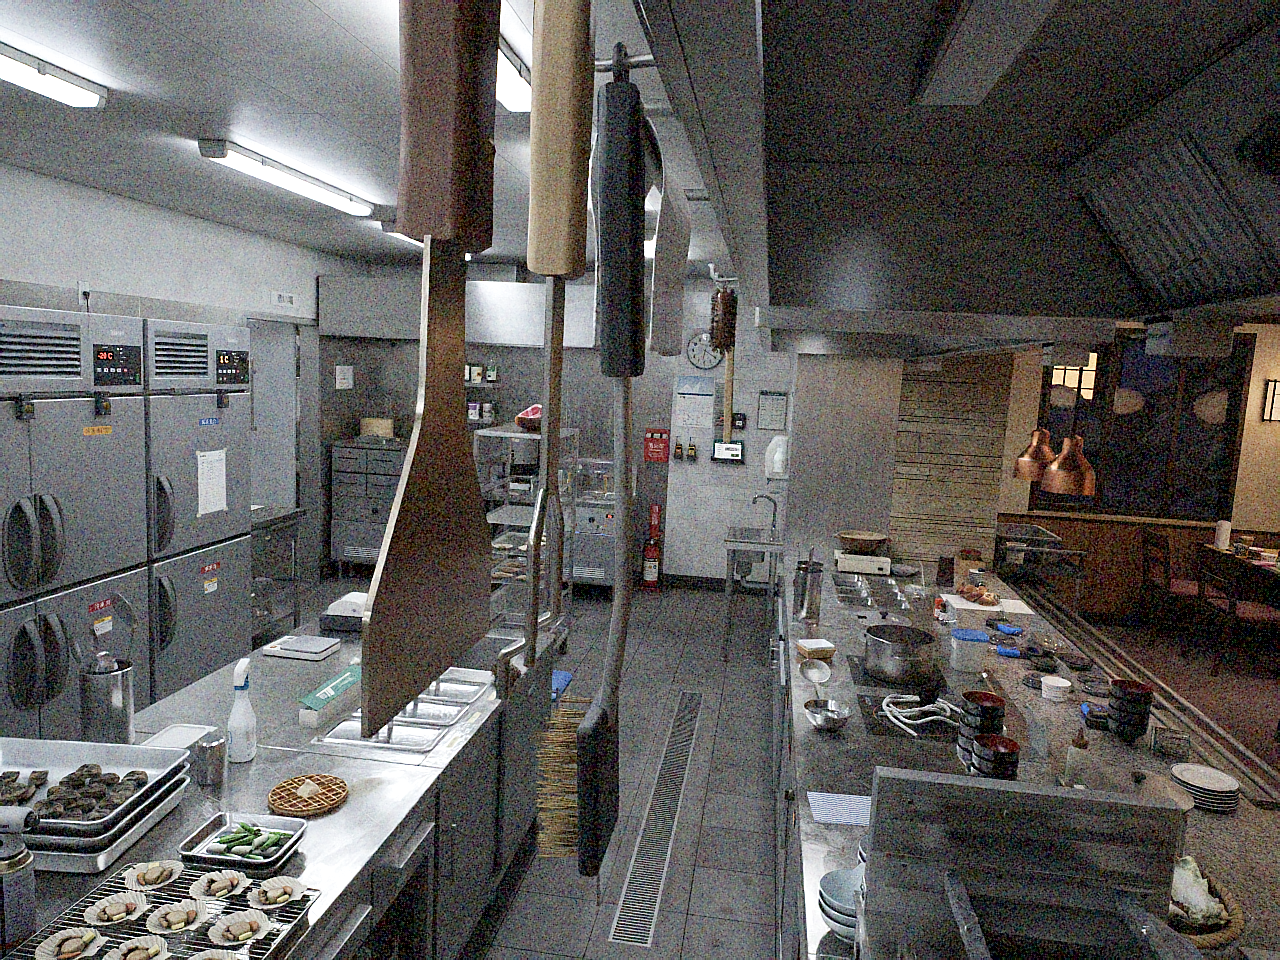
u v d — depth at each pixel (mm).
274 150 3438
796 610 3907
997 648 3521
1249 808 2296
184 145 3432
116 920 1514
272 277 6130
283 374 6863
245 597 4604
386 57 2302
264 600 5432
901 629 3313
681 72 412
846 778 2349
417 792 2112
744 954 2801
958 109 1359
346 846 1865
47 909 1608
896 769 1454
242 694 2217
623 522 478
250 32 2171
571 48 329
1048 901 1408
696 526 7399
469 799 2575
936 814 1424
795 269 1764
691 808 3721
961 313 1697
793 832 2405
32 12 2113
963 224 1707
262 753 2275
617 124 444
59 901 1633
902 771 1448
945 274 1723
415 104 220
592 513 6785
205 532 4235
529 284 6457
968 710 2393
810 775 2355
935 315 2457
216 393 4310
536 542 344
